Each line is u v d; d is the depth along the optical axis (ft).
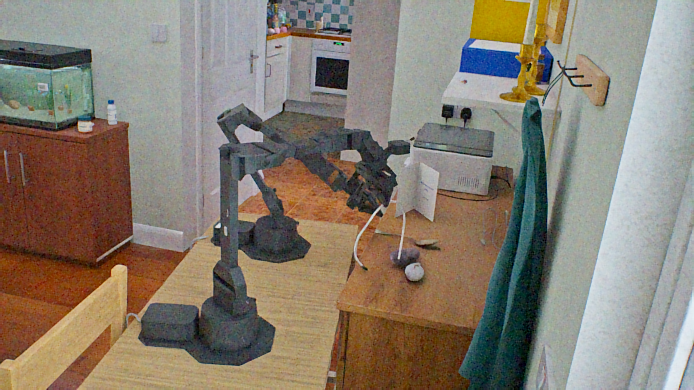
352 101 16.718
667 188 2.284
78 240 9.973
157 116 10.327
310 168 5.710
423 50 8.903
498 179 8.068
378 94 16.479
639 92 2.202
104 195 10.018
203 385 3.943
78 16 10.093
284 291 5.185
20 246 10.329
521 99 4.498
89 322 4.187
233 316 4.253
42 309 8.900
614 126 2.501
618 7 2.803
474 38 6.871
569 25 4.718
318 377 4.118
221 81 11.516
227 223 4.108
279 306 4.948
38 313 8.792
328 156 17.483
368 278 5.142
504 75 5.707
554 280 3.480
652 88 2.187
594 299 2.492
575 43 4.184
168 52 9.902
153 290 9.679
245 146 4.130
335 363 8.244
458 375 4.736
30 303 9.023
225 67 11.592
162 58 9.962
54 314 8.804
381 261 5.468
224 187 4.049
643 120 2.229
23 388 3.527
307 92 21.983
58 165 9.592
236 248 4.185
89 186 9.589
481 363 4.293
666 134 2.224
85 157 9.416
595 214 2.613
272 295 5.106
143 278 10.016
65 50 9.642
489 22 6.777
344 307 4.745
